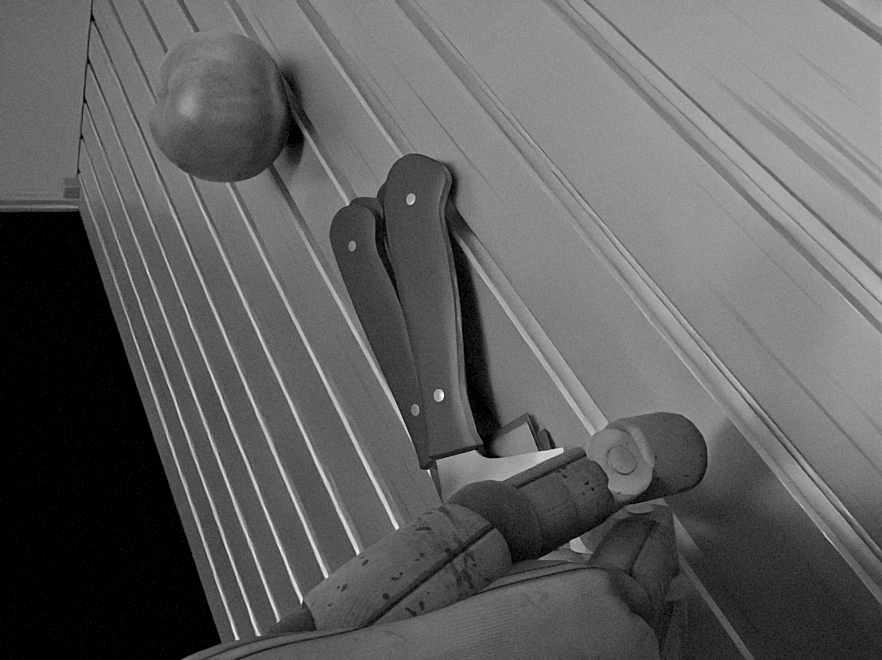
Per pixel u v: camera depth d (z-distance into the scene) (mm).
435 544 140
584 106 266
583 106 267
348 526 449
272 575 551
